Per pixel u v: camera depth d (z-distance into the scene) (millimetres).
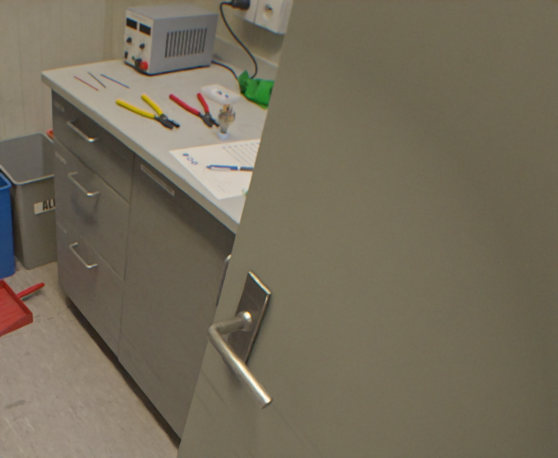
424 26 297
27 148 2138
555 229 276
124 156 1246
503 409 355
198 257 1167
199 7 1344
